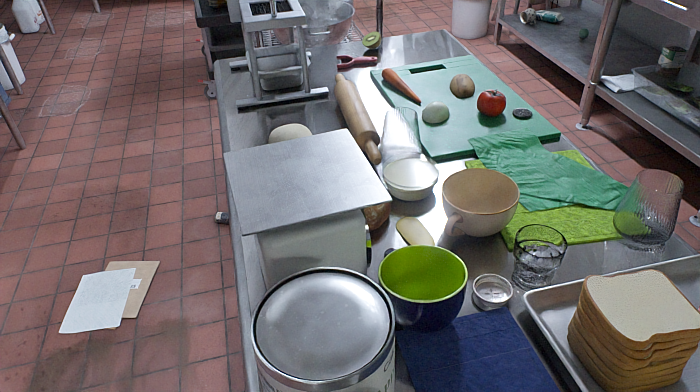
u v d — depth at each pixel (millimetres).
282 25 1286
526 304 773
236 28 3716
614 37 3352
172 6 4876
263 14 1312
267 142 1209
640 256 874
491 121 1214
